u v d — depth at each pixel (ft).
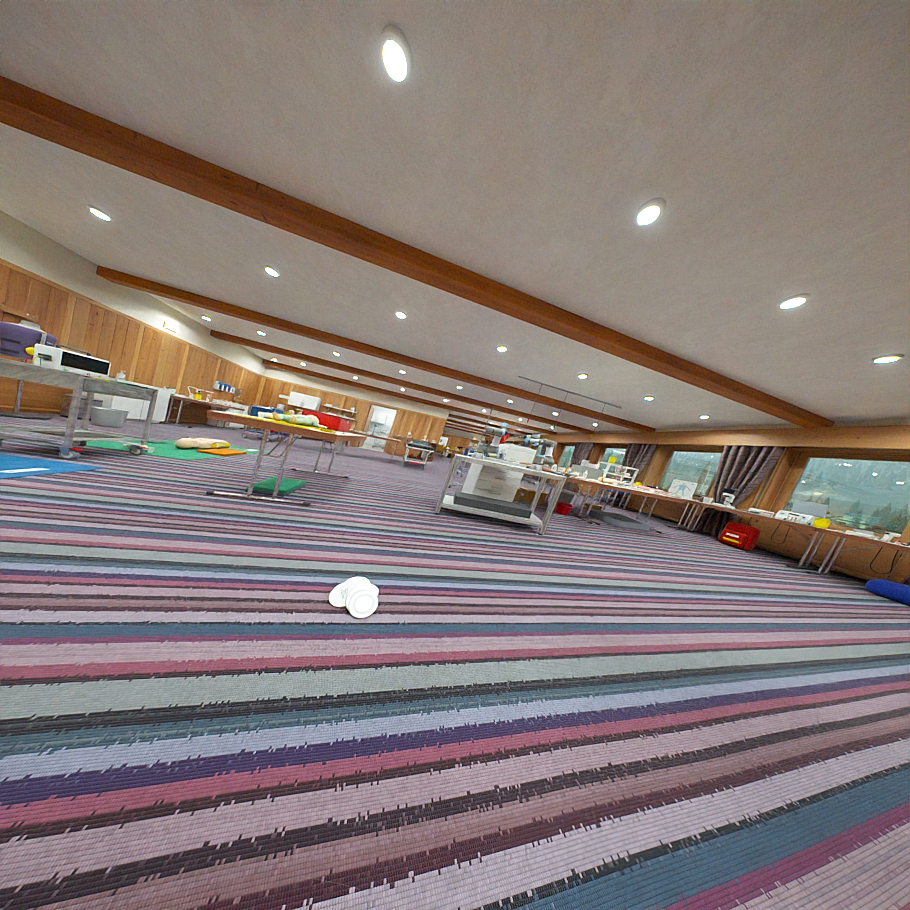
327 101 3.468
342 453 17.074
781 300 5.197
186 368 15.110
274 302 10.137
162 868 0.970
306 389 23.563
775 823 1.498
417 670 2.027
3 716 1.296
